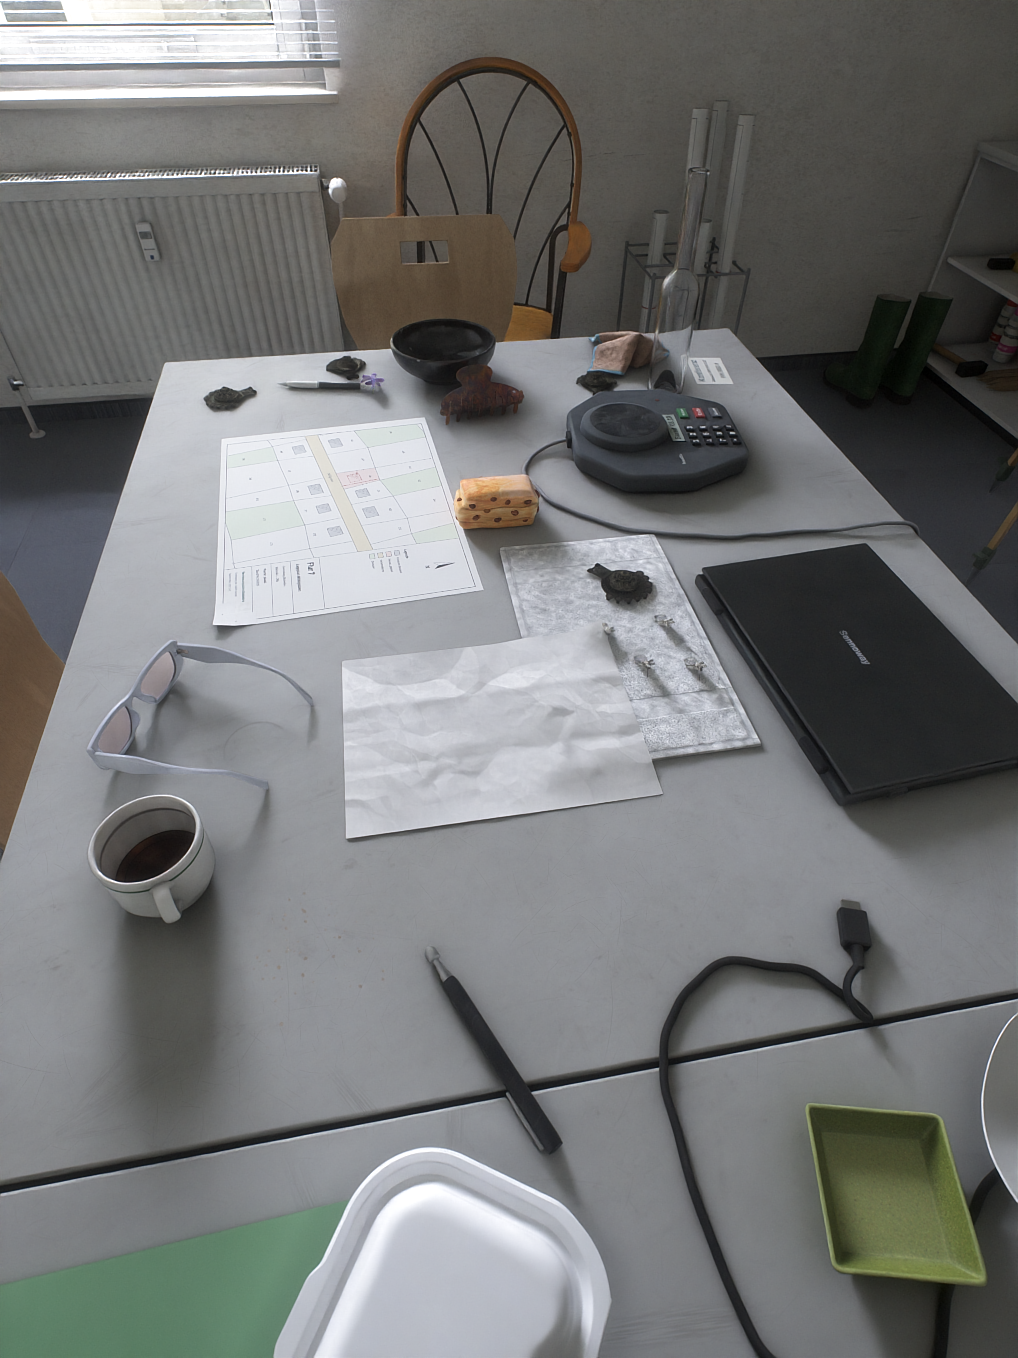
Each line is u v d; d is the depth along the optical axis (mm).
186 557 917
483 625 839
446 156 2298
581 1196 474
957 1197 460
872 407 2785
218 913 601
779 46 2249
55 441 2545
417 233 1628
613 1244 457
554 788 687
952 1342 428
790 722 730
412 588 882
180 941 585
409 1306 390
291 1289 438
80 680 774
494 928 595
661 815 670
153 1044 533
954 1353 425
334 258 1631
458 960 577
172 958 575
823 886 624
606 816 668
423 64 2135
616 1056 531
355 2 2020
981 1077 524
